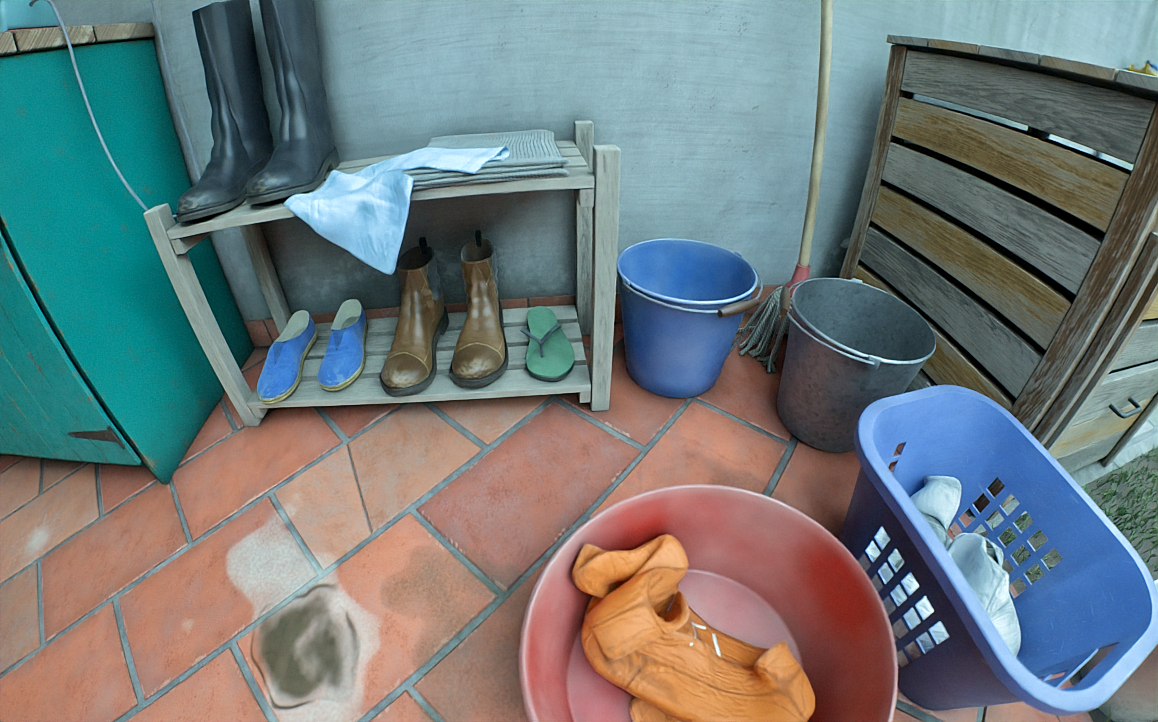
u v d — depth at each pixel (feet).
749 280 2.768
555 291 3.570
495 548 2.130
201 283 2.884
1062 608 1.069
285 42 1.948
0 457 2.356
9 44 1.040
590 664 1.636
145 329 2.283
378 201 1.987
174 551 1.967
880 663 1.130
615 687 1.548
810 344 2.248
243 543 2.071
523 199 3.111
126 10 1.895
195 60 2.232
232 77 1.995
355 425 2.851
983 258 1.853
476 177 1.977
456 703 1.508
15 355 1.574
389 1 2.246
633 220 3.256
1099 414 1.543
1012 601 1.215
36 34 1.169
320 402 2.732
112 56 1.737
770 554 1.747
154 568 1.866
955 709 1.187
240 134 2.184
